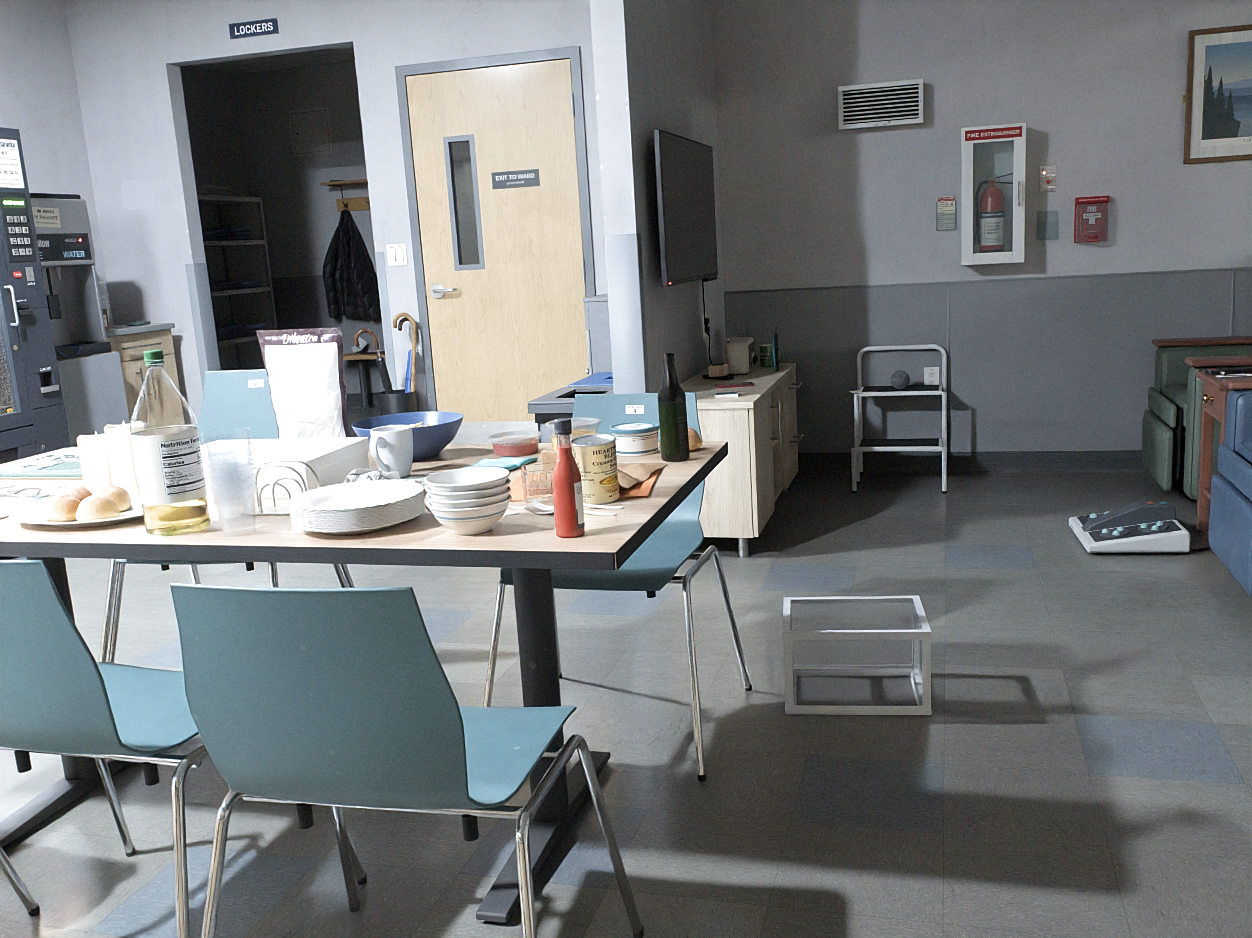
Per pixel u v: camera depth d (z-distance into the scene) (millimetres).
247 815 2470
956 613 3480
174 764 1788
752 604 3680
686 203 4446
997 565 3940
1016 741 2602
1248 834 2159
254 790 1535
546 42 5547
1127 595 3550
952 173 5176
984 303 5259
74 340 5734
